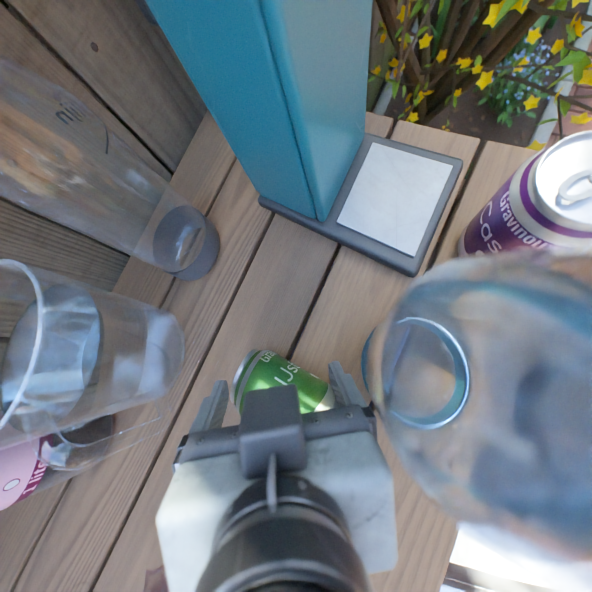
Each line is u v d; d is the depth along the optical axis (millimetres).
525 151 268
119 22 307
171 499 112
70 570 309
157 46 349
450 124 1154
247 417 122
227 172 378
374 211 276
